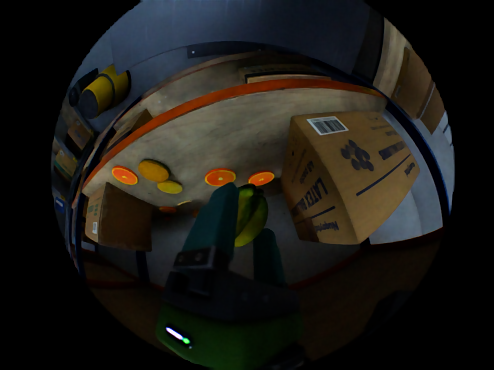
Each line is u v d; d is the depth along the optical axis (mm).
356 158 119
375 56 269
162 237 450
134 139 128
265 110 158
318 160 131
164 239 444
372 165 110
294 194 259
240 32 98
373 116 167
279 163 292
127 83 434
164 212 424
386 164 106
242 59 362
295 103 155
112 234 129
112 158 127
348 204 95
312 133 148
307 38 108
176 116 130
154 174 191
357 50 102
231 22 80
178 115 130
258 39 113
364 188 98
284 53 549
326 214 135
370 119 160
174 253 408
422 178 220
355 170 111
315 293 216
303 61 389
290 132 197
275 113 166
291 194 283
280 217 466
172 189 257
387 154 113
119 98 440
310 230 198
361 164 113
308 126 157
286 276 334
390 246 169
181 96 429
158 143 152
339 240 106
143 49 62
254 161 261
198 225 66
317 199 154
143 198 282
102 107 285
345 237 95
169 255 400
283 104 154
